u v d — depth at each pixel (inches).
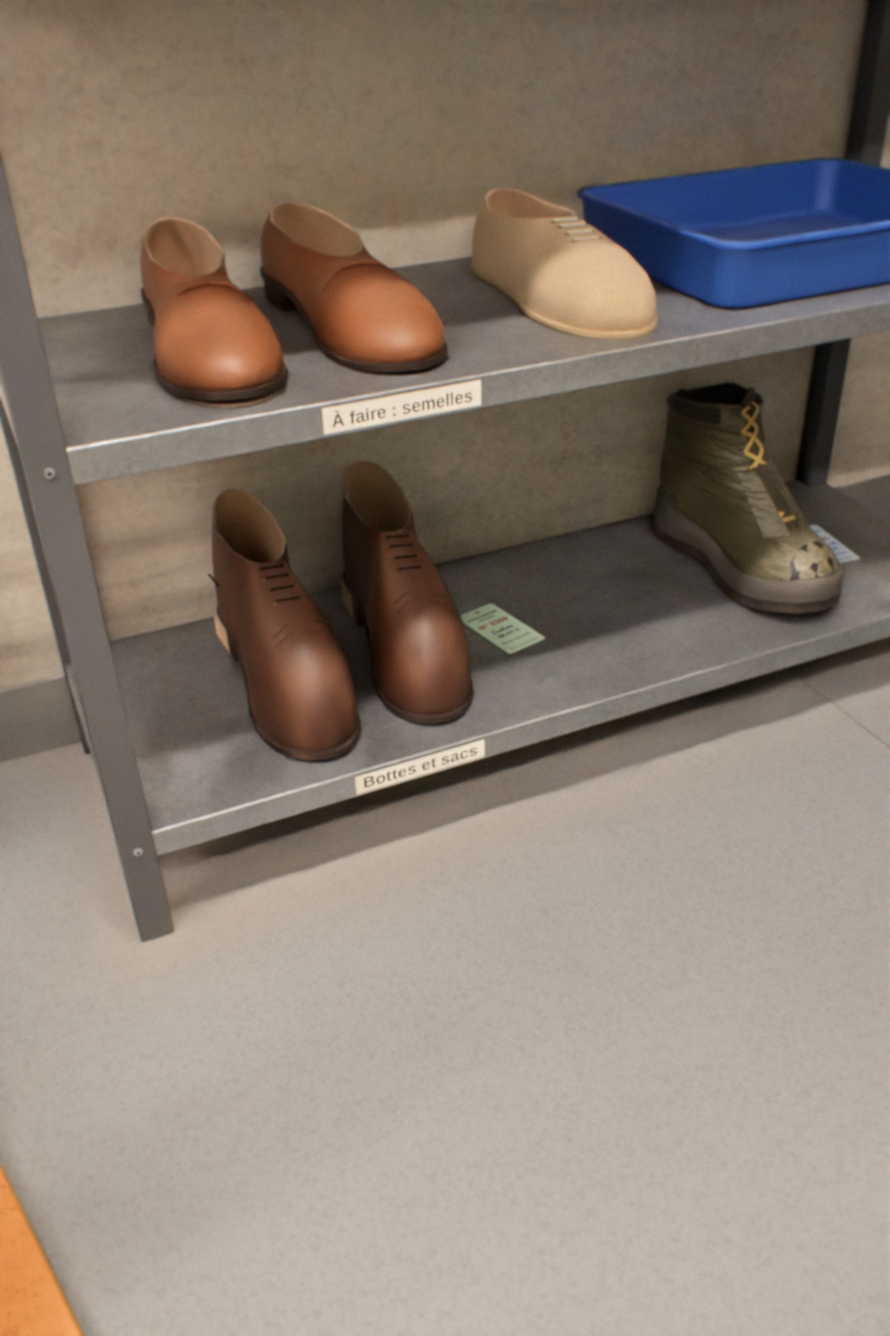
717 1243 31.14
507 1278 30.51
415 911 41.79
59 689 49.25
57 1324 29.36
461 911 41.72
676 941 40.23
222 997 38.72
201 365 33.00
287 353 37.32
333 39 41.11
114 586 48.21
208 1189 32.89
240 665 45.40
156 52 39.05
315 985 39.04
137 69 39.07
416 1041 36.99
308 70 41.28
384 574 43.65
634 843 44.48
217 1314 29.94
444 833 45.27
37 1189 33.04
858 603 49.90
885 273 41.44
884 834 44.51
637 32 45.51
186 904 42.41
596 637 48.19
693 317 39.32
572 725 44.34
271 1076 36.03
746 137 49.79
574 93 45.70
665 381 54.48
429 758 42.12
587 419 53.75
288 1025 37.66
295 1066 36.31
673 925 40.86
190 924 41.57
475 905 41.96
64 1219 32.25
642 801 46.55
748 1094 35.00
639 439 55.56
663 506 54.46
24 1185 33.15
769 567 48.38
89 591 33.33
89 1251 31.45
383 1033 37.29
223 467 47.54
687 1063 35.99
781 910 41.32
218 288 35.26
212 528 45.41
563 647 47.61
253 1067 36.33
